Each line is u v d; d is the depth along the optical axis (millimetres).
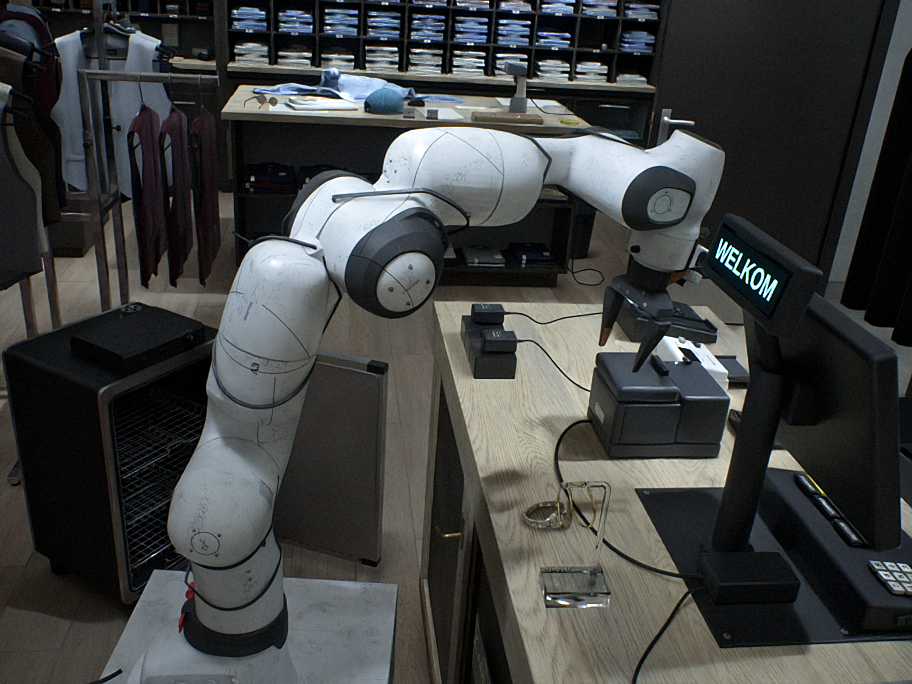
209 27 6256
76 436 2114
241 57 6028
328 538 2484
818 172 4256
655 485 1372
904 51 4788
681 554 1206
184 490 931
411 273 869
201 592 1047
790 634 1072
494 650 1391
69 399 2076
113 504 2128
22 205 2417
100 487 2133
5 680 2118
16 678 2126
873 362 900
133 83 2998
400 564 2621
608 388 1441
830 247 4483
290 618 1288
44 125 2581
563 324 1956
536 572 1158
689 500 1330
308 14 5993
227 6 5912
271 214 4871
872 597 1077
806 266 922
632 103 6394
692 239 1176
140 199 2834
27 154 2549
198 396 2477
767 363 1075
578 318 1995
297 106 4378
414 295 885
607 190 1108
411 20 6399
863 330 948
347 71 6051
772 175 4243
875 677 1021
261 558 1011
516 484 1348
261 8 6083
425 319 4381
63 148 3075
